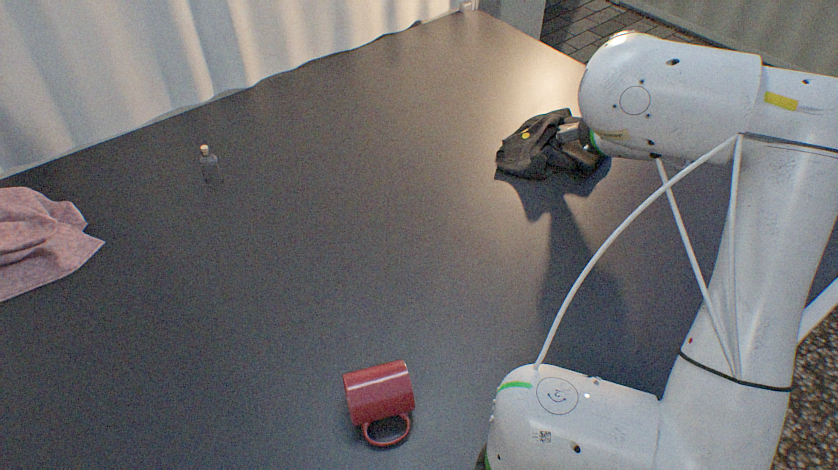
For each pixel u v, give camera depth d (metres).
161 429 0.933
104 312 1.090
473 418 0.947
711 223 1.256
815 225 0.616
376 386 0.898
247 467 0.892
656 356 1.028
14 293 1.116
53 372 1.003
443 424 0.940
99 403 0.964
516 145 1.417
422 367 1.012
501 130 1.484
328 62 1.710
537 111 1.542
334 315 1.087
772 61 3.359
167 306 1.100
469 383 0.991
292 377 0.998
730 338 0.644
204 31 1.475
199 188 1.329
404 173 1.367
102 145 1.437
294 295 1.119
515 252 1.197
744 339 0.637
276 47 1.616
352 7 1.679
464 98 1.583
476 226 1.248
